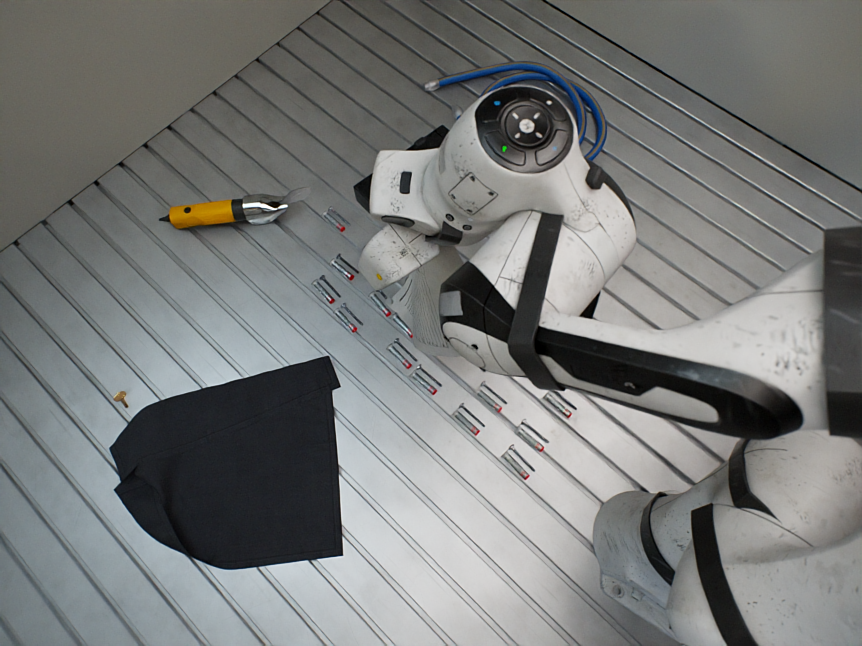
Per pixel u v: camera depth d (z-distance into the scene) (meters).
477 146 0.399
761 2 0.959
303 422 0.928
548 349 0.382
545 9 1.248
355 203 1.079
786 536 0.496
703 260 1.020
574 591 0.831
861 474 0.519
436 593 0.834
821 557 0.442
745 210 1.057
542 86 1.171
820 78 0.978
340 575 0.845
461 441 0.913
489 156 0.396
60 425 0.936
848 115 0.989
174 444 0.913
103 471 0.908
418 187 0.527
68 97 0.963
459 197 0.452
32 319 1.006
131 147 1.122
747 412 0.307
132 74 1.023
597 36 1.216
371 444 0.926
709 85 1.127
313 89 1.181
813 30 0.935
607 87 1.166
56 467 0.913
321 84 1.185
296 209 1.077
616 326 0.361
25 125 0.940
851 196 1.061
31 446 0.925
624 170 1.093
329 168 1.109
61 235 1.066
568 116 0.406
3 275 1.038
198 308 1.007
